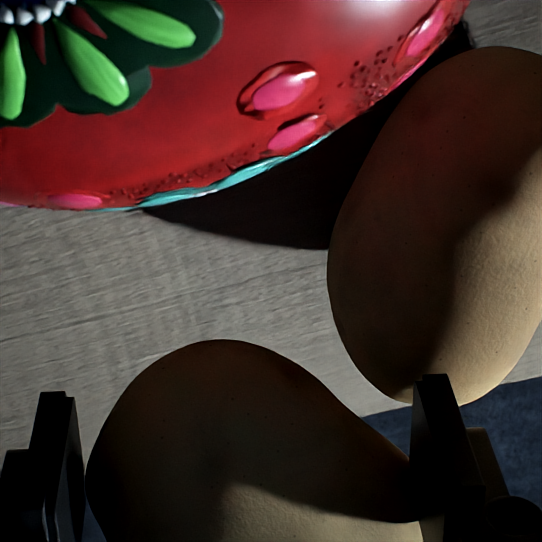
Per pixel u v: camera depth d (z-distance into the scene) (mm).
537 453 1528
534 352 337
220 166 156
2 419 337
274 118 148
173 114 140
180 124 142
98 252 302
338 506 233
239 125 146
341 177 293
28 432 342
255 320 321
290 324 323
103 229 297
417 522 246
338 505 233
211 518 225
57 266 304
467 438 222
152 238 300
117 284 309
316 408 233
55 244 299
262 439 227
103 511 237
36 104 136
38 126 139
